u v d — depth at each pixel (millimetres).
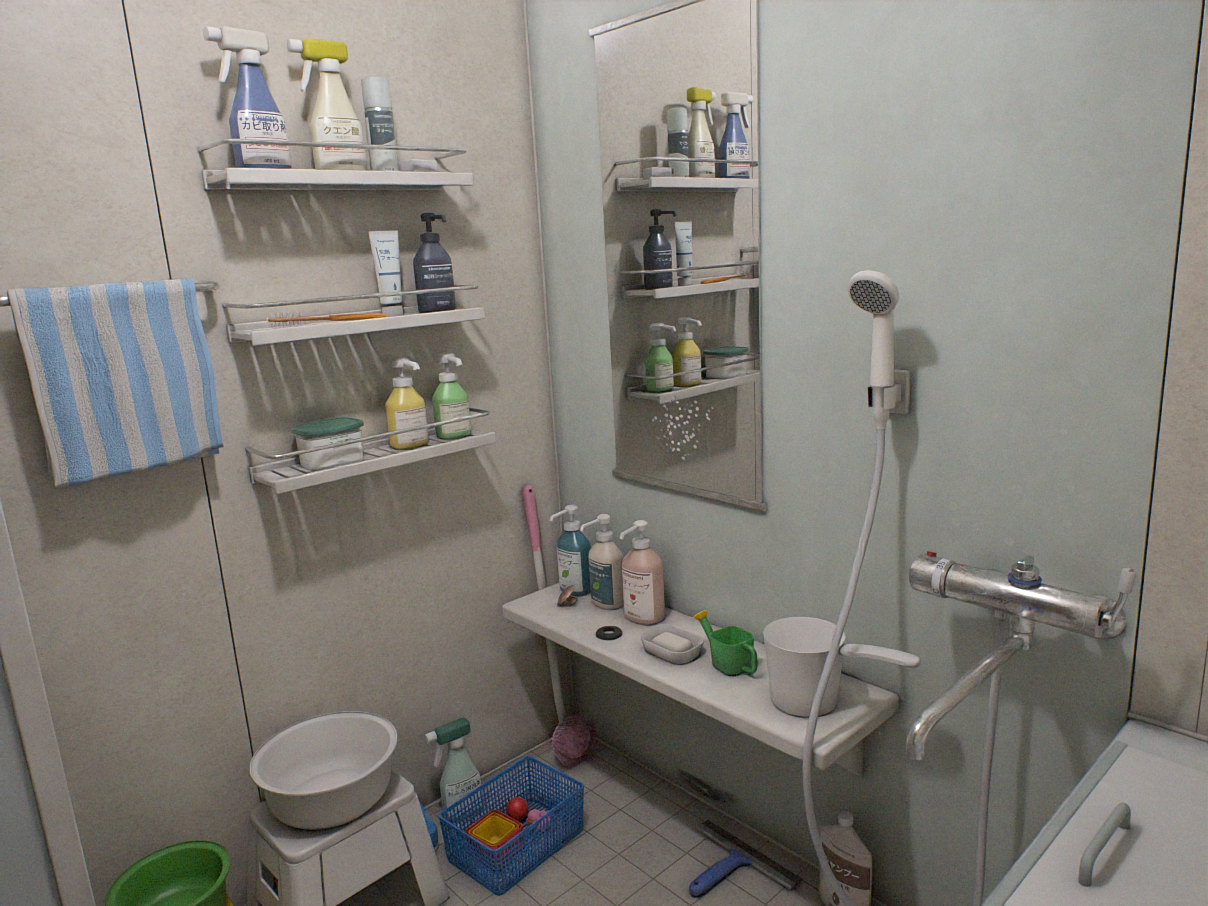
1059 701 1244
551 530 2056
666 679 1535
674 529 1779
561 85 1764
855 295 1251
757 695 1463
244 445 1522
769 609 1627
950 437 1287
